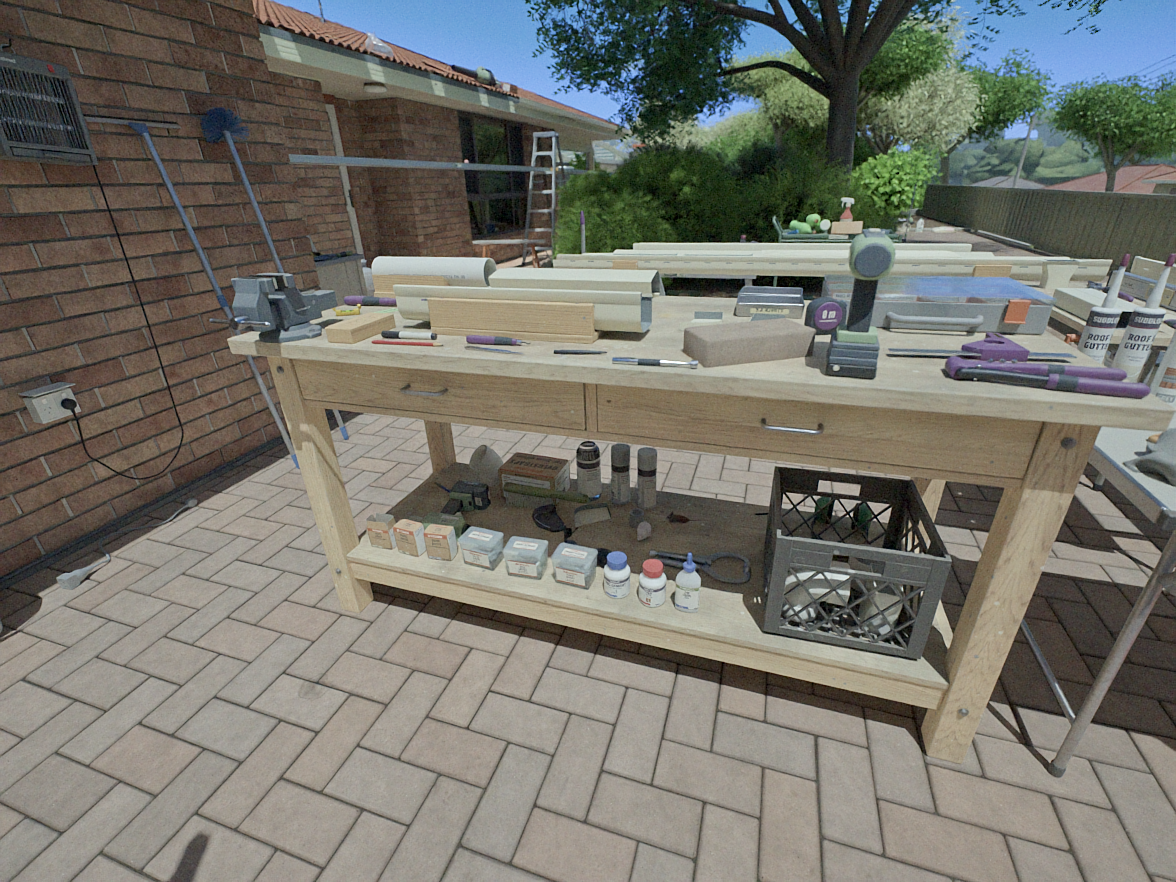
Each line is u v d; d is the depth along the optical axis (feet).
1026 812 3.613
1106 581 5.603
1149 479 3.054
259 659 4.986
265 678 4.790
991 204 35.784
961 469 3.083
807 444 3.306
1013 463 2.984
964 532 6.432
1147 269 6.483
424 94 21.035
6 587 6.039
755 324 3.475
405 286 4.125
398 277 5.487
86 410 6.561
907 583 3.625
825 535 5.274
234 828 3.677
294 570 6.149
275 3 29.981
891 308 3.855
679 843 3.503
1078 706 4.310
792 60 47.604
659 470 8.028
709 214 18.938
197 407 7.852
